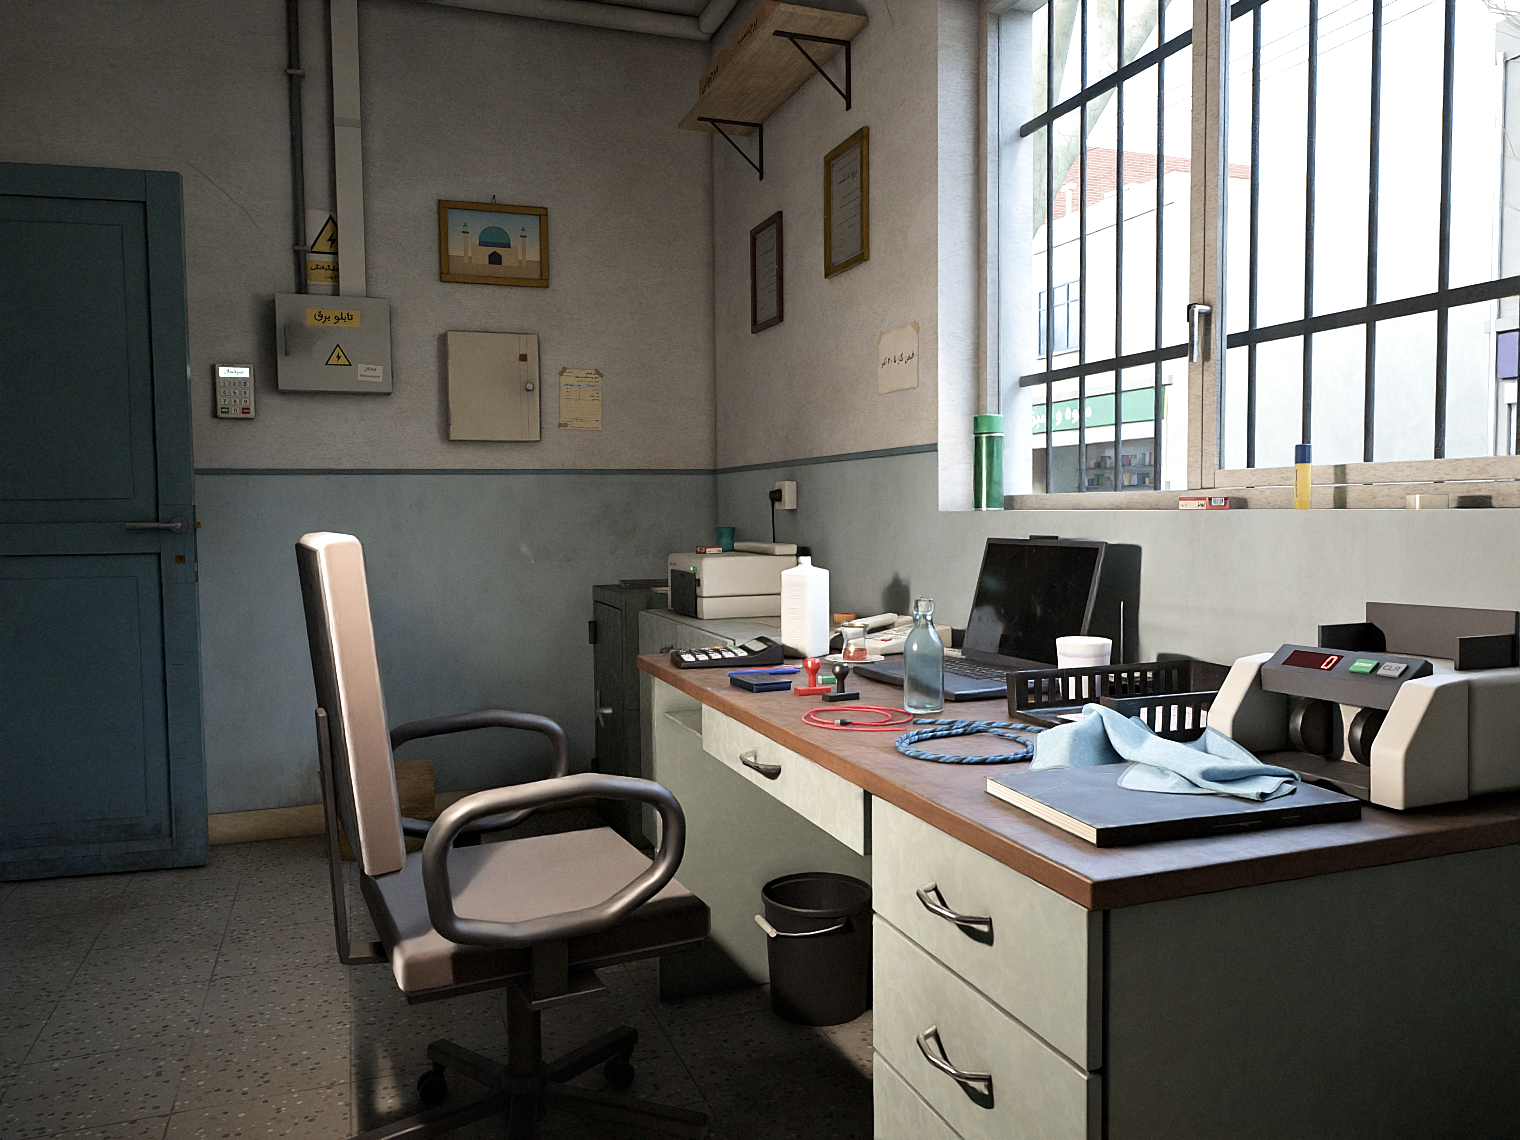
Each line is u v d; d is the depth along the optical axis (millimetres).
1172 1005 972
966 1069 1140
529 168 3808
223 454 3529
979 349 2559
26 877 3226
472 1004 2395
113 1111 1981
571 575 3927
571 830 3689
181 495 3272
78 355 3195
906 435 2684
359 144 3583
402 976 1486
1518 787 1151
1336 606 1525
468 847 1957
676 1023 2296
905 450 2680
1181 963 974
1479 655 1185
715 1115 1946
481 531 3813
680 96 3975
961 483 2565
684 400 4036
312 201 3581
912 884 1240
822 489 3170
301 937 2784
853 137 2874
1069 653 1711
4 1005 2415
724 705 1821
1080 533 2055
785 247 3379
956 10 2501
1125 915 950
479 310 3775
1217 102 1845
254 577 3577
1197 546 1772
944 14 2491
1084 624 1855
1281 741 1337
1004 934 1065
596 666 3855
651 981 2501
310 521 3626
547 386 3865
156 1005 2407
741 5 3681
